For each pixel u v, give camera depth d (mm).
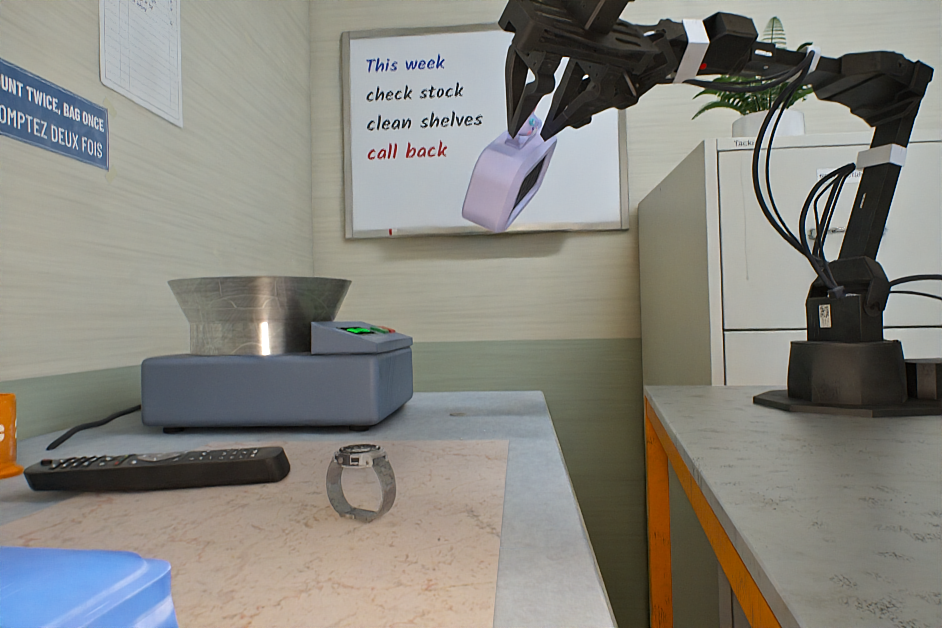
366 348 715
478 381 1753
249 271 1371
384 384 746
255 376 725
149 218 1003
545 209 1737
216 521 400
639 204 1692
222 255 1248
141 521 404
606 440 1720
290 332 766
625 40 529
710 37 757
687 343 1241
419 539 359
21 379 738
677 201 1292
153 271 1011
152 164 1015
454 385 1758
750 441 585
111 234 908
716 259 1095
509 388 1745
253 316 745
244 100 1367
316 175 1805
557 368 1735
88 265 858
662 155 1724
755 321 1087
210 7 1223
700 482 479
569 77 572
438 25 1785
